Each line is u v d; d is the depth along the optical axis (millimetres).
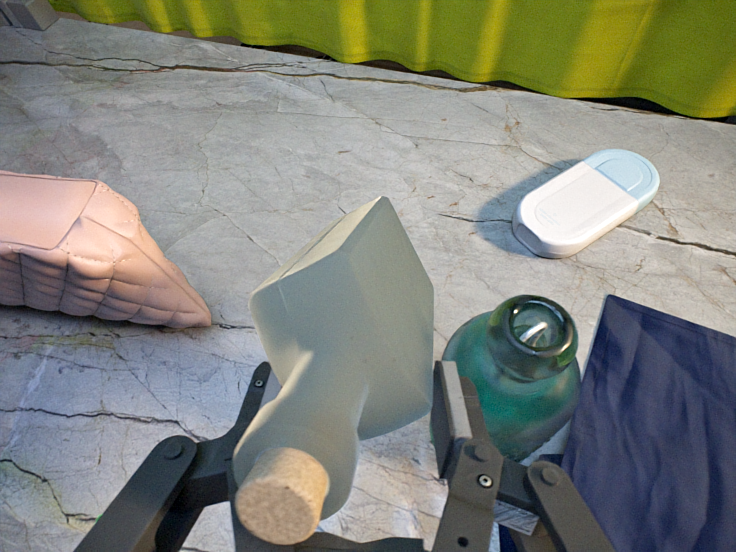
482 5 425
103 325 366
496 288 355
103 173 464
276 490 85
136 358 348
